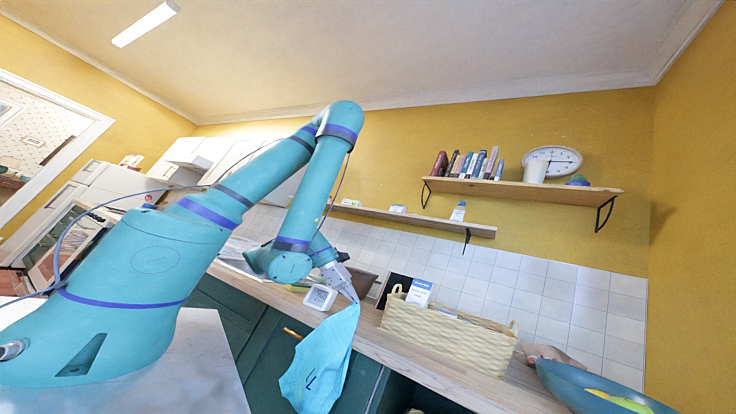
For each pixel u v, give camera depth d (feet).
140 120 10.099
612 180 3.573
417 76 5.529
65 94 8.355
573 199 3.420
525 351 2.612
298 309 2.338
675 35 3.435
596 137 3.984
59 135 12.323
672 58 3.609
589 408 1.436
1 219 7.822
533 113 4.693
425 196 4.700
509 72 4.805
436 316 2.200
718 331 1.879
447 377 1.650
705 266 2.150
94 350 1.032
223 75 7.563
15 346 0.906
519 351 2.994
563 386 1.566
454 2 3.854
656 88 3.973
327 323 2.132
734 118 2.268
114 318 1.054
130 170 8.220
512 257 3.550
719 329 1.875
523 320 3.133
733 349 1.736
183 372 1.185
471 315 2.806
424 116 5.860
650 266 2.905
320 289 2.532
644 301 2.790
